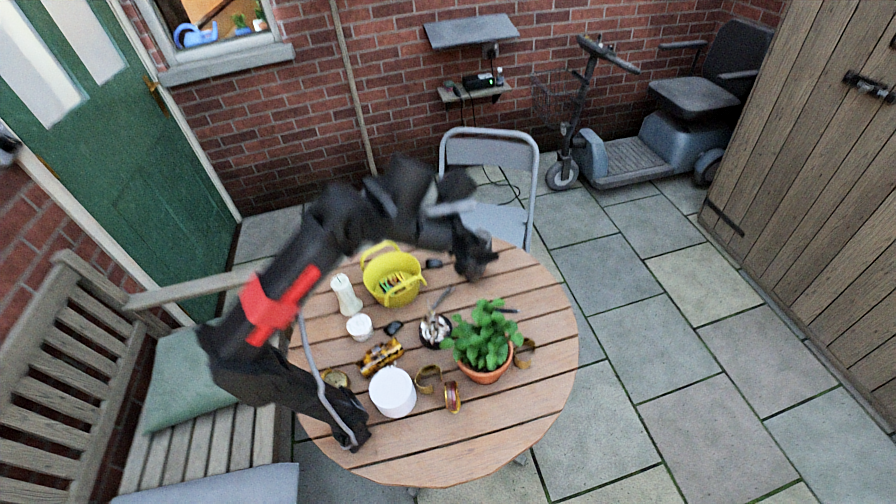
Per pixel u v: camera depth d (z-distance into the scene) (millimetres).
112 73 1445
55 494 795
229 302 1953
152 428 1010
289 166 2309
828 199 1356
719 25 2313
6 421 745
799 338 1568
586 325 1723
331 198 447
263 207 2453
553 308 958
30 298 922
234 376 417
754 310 1691
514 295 1004
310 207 454
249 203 2405
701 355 1561
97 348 1106
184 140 1923
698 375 1500
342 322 970
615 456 1315
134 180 1473
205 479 942
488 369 775
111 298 1133
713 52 2160
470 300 994
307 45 1867
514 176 2556
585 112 2587
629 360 1580
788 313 1642
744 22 1956
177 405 1034
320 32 1841
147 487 941
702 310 1720
